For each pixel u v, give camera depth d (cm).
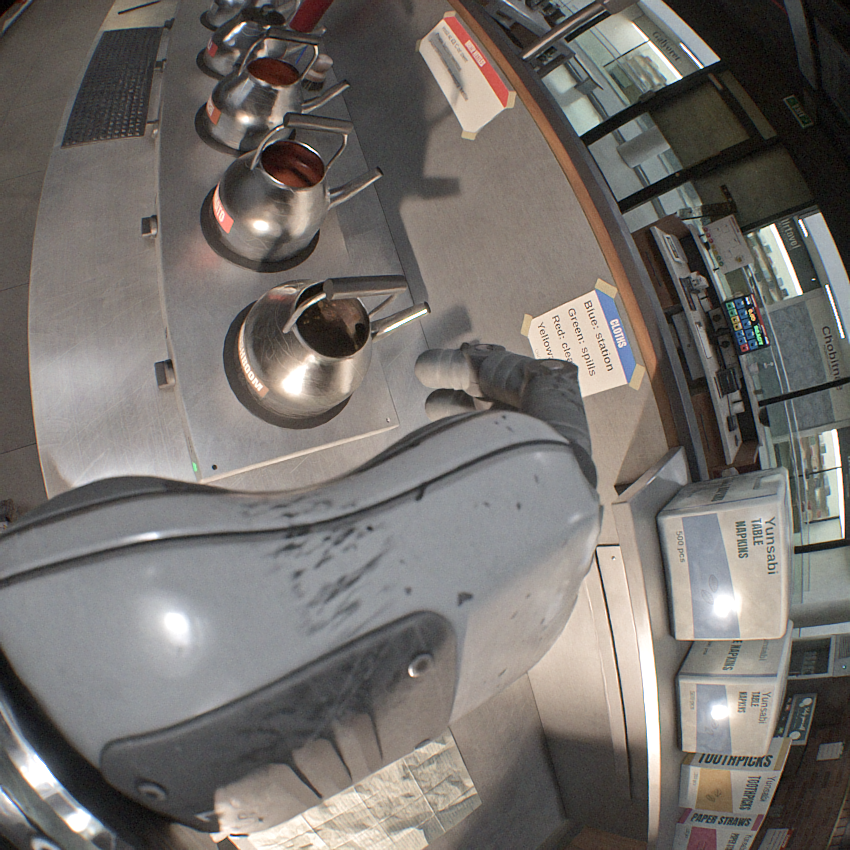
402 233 75.9
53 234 38.6
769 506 27.3
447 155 62.6
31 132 84.1
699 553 33.1
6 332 86.6
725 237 212.8
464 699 5.2
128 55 43.8
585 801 70.4
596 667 63.3
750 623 28.8
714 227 216.5
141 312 47.5
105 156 43.8
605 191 46.3
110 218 44.9
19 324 90.3
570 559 5.3
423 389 75.4
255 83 43.2
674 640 37.1
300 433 53.0
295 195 45.1
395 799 53.3
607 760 63.9
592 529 5.6
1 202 80.2
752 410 223.6
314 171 52.9
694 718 34.0
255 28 44.7
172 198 45.9
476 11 46.2
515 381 9.8
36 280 37.0
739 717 29.3
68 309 40.4
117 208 45.6
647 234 216.5
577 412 7.2
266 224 46.1
